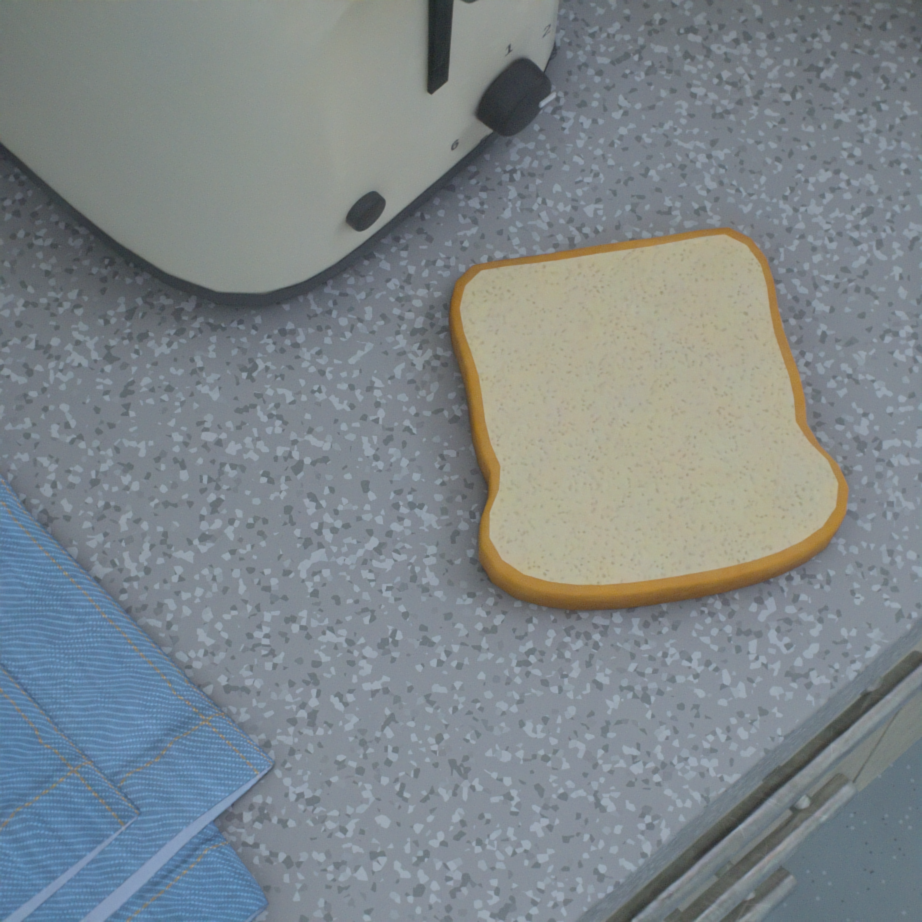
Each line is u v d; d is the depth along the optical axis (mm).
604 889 712
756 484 748
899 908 1641
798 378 763
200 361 774
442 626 742
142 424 765
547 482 747
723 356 765
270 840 714
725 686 737
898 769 1679
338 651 737
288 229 736
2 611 731
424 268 789
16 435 762
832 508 746
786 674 739
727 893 970
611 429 754
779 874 1121
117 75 679
